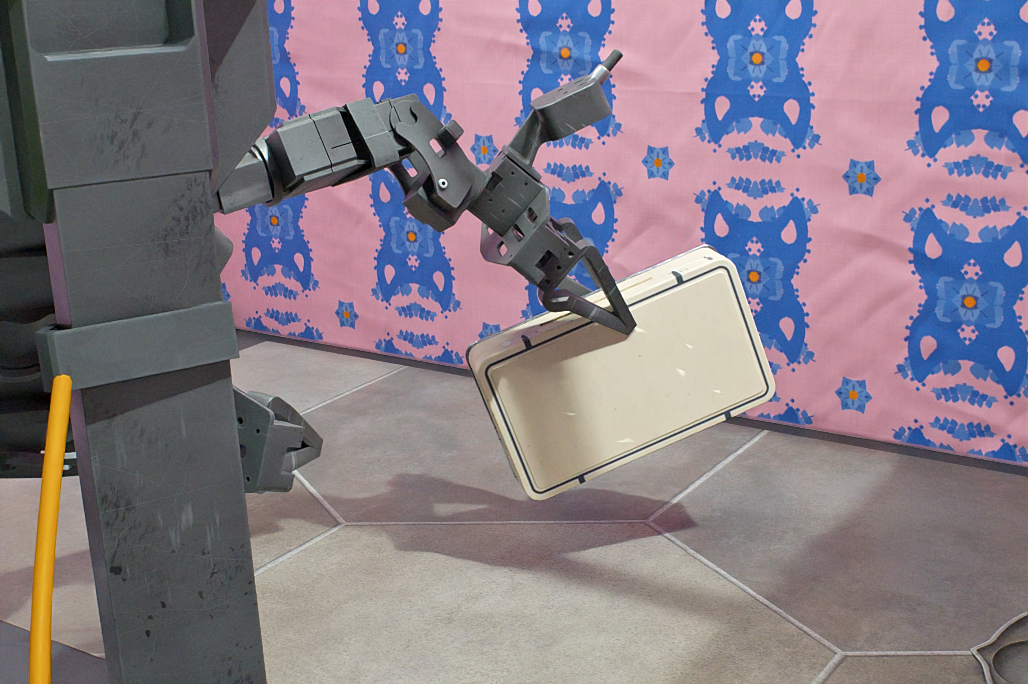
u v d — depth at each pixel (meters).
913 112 1.198
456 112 1.461
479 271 1.499
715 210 1.326
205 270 0.373
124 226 0.361
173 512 0.381
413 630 0.978
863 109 1.222
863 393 1.291
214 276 0.375
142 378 0.370
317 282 1.633
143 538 0.378
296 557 1.097
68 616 1.014
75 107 0.349
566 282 1.038
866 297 1.265
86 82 0.349
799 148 1.264
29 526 1.171
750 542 1.096
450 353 1.550
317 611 1.010
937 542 1.084
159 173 0.362
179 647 0.389
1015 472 1.212
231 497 0.389
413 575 1.060
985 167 1.176
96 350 0.357
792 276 1.300
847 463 1.243
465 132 1.462
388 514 1.171
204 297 0.374
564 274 0.957
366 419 1.395
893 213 1.231
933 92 1.184
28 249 0.497
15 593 1.052
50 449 0.342
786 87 1.255
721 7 1.269
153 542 0.380
